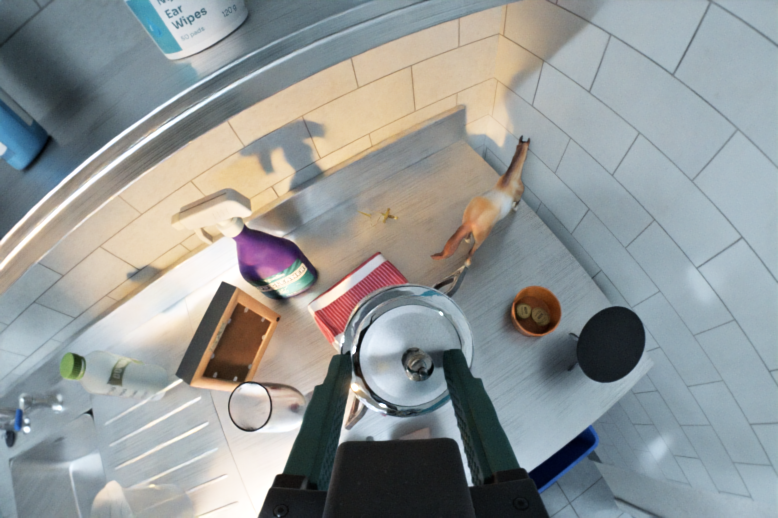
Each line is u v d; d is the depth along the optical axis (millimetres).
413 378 164
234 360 467
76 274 434
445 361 181
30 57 199
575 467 1051
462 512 52
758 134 205
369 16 172
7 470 486
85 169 150
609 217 498
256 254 442
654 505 697
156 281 538
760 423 297
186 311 601
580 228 589
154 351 574
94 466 664
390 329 191
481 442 109
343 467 67
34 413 550
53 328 479
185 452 479
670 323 451
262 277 485
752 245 260
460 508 53
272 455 463
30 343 464
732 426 357
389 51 438
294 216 608
